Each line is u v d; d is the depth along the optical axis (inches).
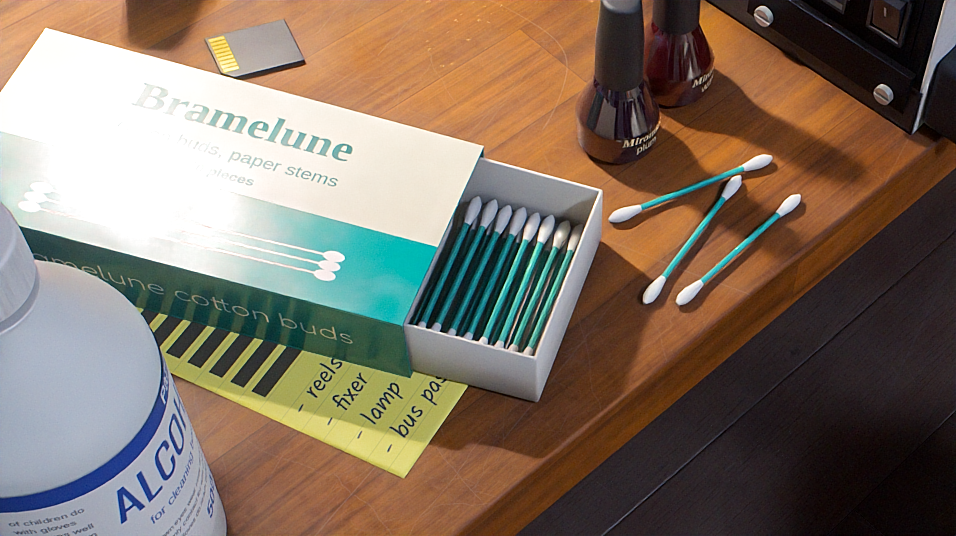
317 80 24.53
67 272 16.57
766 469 56.42
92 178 21.27
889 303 61.28
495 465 21.69
